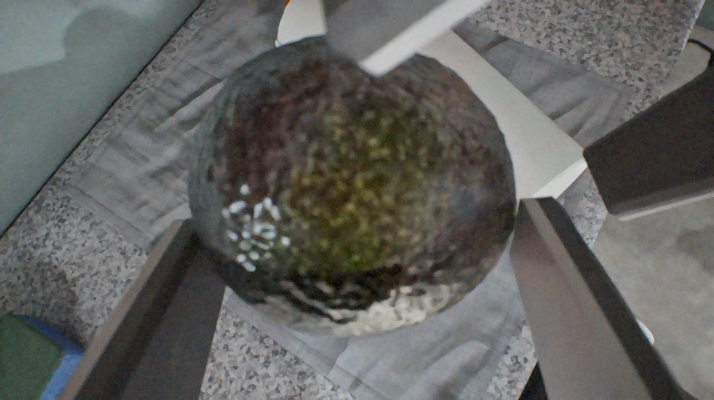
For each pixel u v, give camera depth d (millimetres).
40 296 365
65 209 392
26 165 384
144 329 77
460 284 87
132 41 417
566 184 292
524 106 266
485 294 327
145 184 390
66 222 387
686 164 98
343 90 71
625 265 1128
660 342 1057
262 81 76
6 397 307
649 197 102
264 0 450
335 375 318
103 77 409
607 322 67
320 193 68
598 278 76
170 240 98
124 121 417
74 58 376
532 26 406
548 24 405
